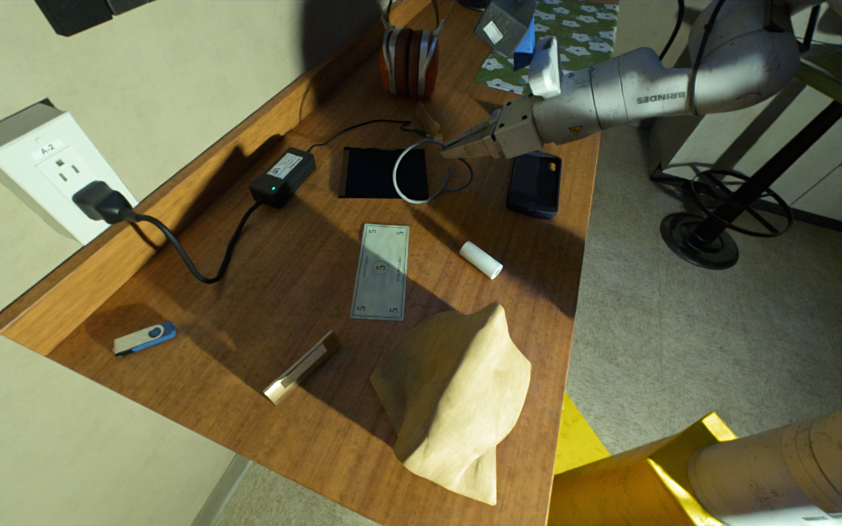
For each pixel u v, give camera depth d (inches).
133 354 15.68
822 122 44.56
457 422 11.79
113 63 14.87
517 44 14.10
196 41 17.93
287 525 36.19
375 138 26.09
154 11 15.68
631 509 21.17
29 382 15.90
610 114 14.99
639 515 20.63
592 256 59.85
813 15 12.32
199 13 17.60
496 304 13.07
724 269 59.74
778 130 56.66
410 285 18.69
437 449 11.46
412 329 17.20
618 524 22.83
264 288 18.06
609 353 49.55
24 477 17.07
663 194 70.49
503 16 13.51
